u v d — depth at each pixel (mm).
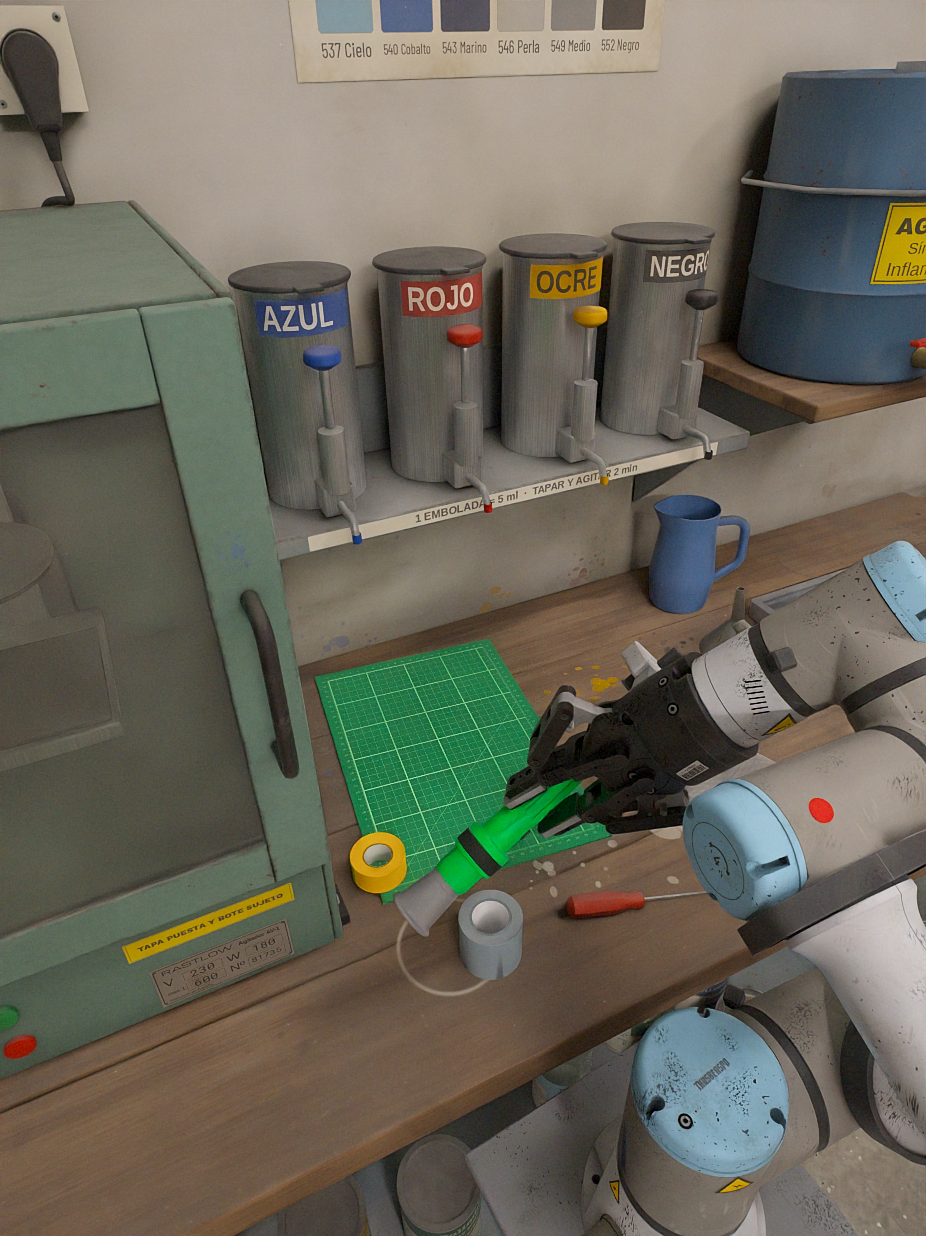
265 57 713
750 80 922
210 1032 662
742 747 489
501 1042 650
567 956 711
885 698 420
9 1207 563
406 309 770
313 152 767
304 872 650
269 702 483
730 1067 480
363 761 910
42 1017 606
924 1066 323
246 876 603
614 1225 542
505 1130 642
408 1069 634
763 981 1405
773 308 940
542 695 1003
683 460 941
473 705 985
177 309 387
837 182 833
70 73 631
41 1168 582
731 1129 452
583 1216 586
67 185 649
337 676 1037
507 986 689
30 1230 551
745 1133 450
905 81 766
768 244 927
